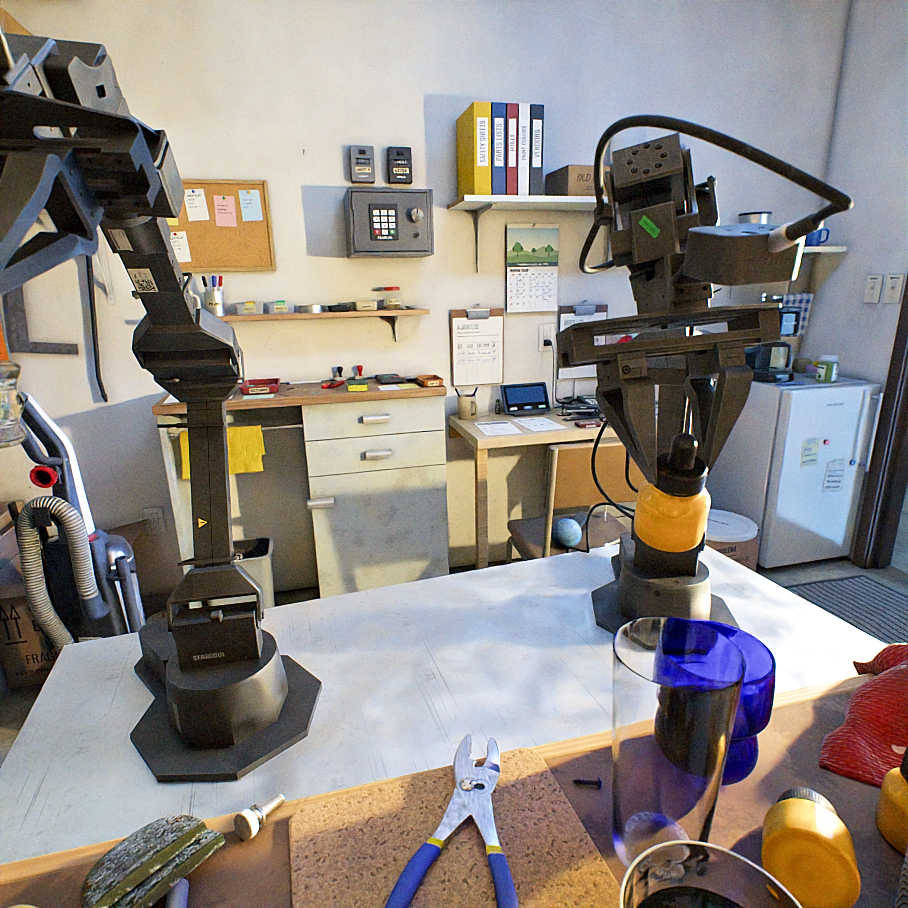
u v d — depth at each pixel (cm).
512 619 89.1
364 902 36.0
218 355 63.9
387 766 62.2
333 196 215.4
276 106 203.2
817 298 273.0
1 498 215.6
